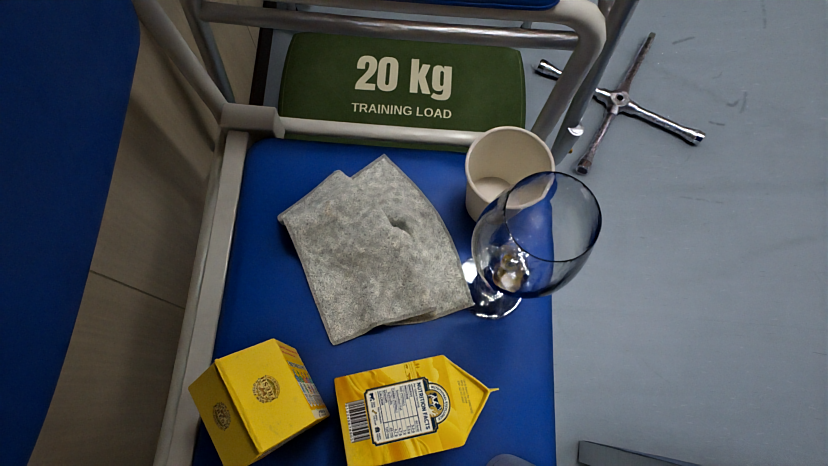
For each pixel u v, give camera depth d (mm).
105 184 428
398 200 571
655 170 1149
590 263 1086
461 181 598
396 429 443
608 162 1151
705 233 1111
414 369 457
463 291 553
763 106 1196
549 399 537
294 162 598
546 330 556
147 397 728
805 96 1203
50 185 365
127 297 654
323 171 596
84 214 402
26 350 357
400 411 447
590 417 1001
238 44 1002
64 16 379
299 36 1121
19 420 362
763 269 1093
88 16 403
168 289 764
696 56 1229
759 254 1102
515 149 536
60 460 564
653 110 1189
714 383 1026
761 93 1205
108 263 608
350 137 683
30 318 357
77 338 564
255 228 575
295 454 511
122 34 444
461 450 517
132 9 460
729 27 1250
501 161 562
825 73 1217
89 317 581
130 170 642
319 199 569
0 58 330
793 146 1170
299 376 459
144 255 688
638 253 1095
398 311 537
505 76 1085
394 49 1080
